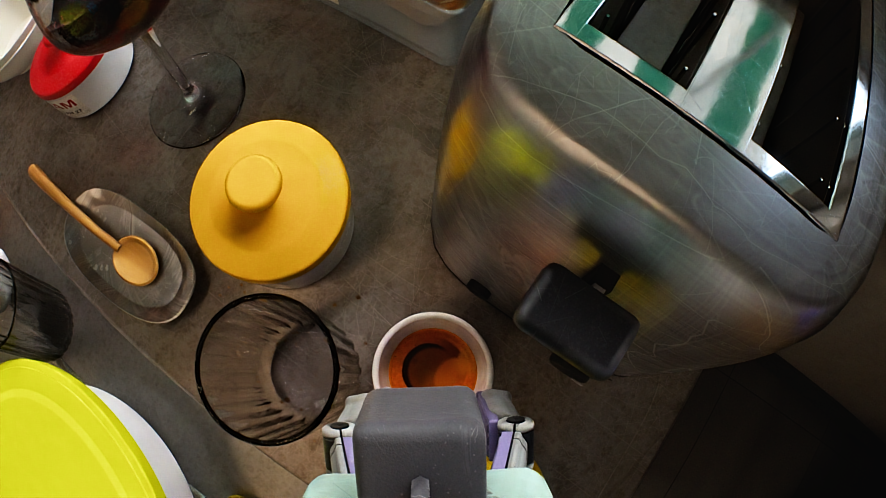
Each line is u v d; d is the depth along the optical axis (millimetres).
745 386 1221
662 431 323
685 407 1206
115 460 266
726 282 144
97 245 329
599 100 147
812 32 240
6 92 355
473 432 90
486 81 153
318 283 333
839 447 1189
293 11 375
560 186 154
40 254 378
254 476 354
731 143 145
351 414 185
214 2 376
